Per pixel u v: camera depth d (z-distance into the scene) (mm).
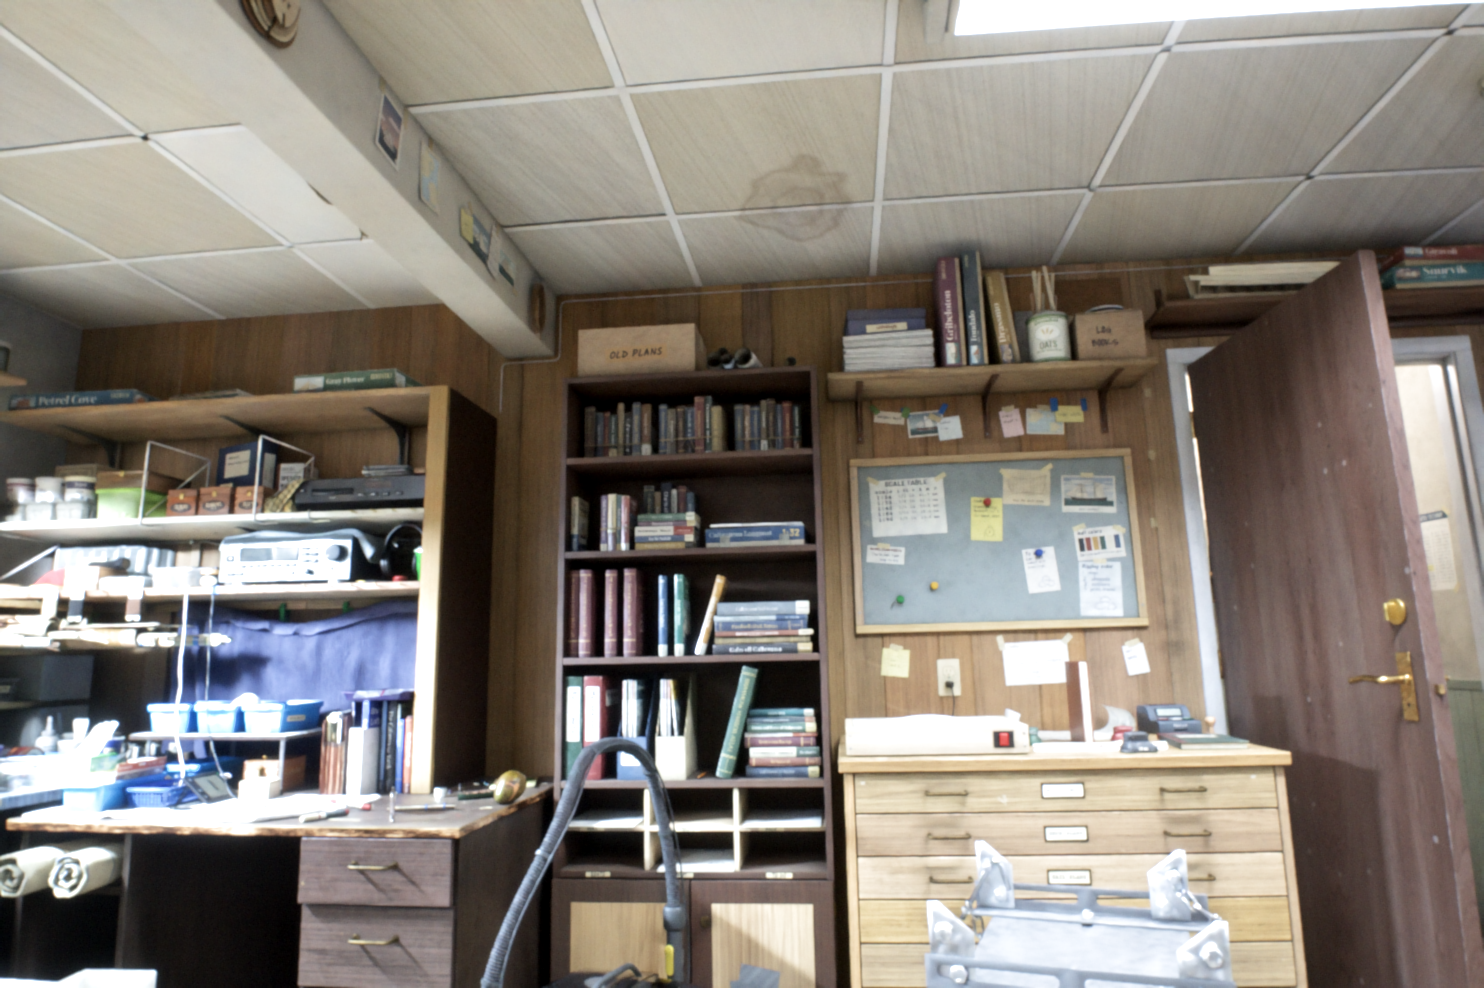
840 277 3102
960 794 2028
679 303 3117
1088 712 2256
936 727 2145
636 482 2984
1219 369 2684
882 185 2466
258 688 2871
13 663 2716
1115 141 2264
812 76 1991
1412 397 3212
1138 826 2009
